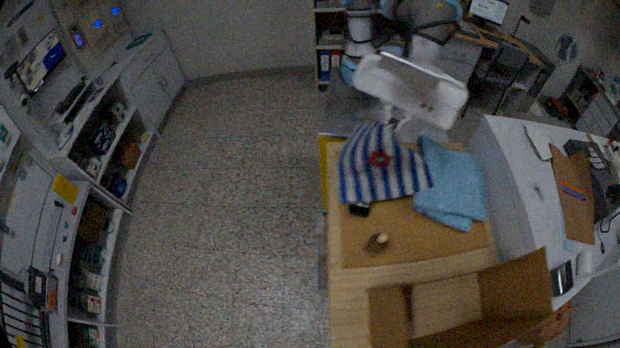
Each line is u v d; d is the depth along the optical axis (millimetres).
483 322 291
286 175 1480
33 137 505
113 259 995
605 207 238
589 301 484
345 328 357
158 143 1692
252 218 1316
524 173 396
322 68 1754
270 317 995
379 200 507
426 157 487
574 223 301
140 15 1282
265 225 1291
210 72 2036
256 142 1644
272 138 1660
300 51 1919
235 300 1038
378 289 310
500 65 1558
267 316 997
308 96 1918
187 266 1128
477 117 1784
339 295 396
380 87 370
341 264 431
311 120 1752
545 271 195
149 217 1298
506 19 1338
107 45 1118
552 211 334
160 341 824
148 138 1577
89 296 670
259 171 1502
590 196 308
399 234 461
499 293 297
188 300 1010
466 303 359
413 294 386
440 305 366
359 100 778
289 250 1208
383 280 408
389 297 254
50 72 545
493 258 406
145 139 1548
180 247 1193
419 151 549
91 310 634
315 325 974
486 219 463
